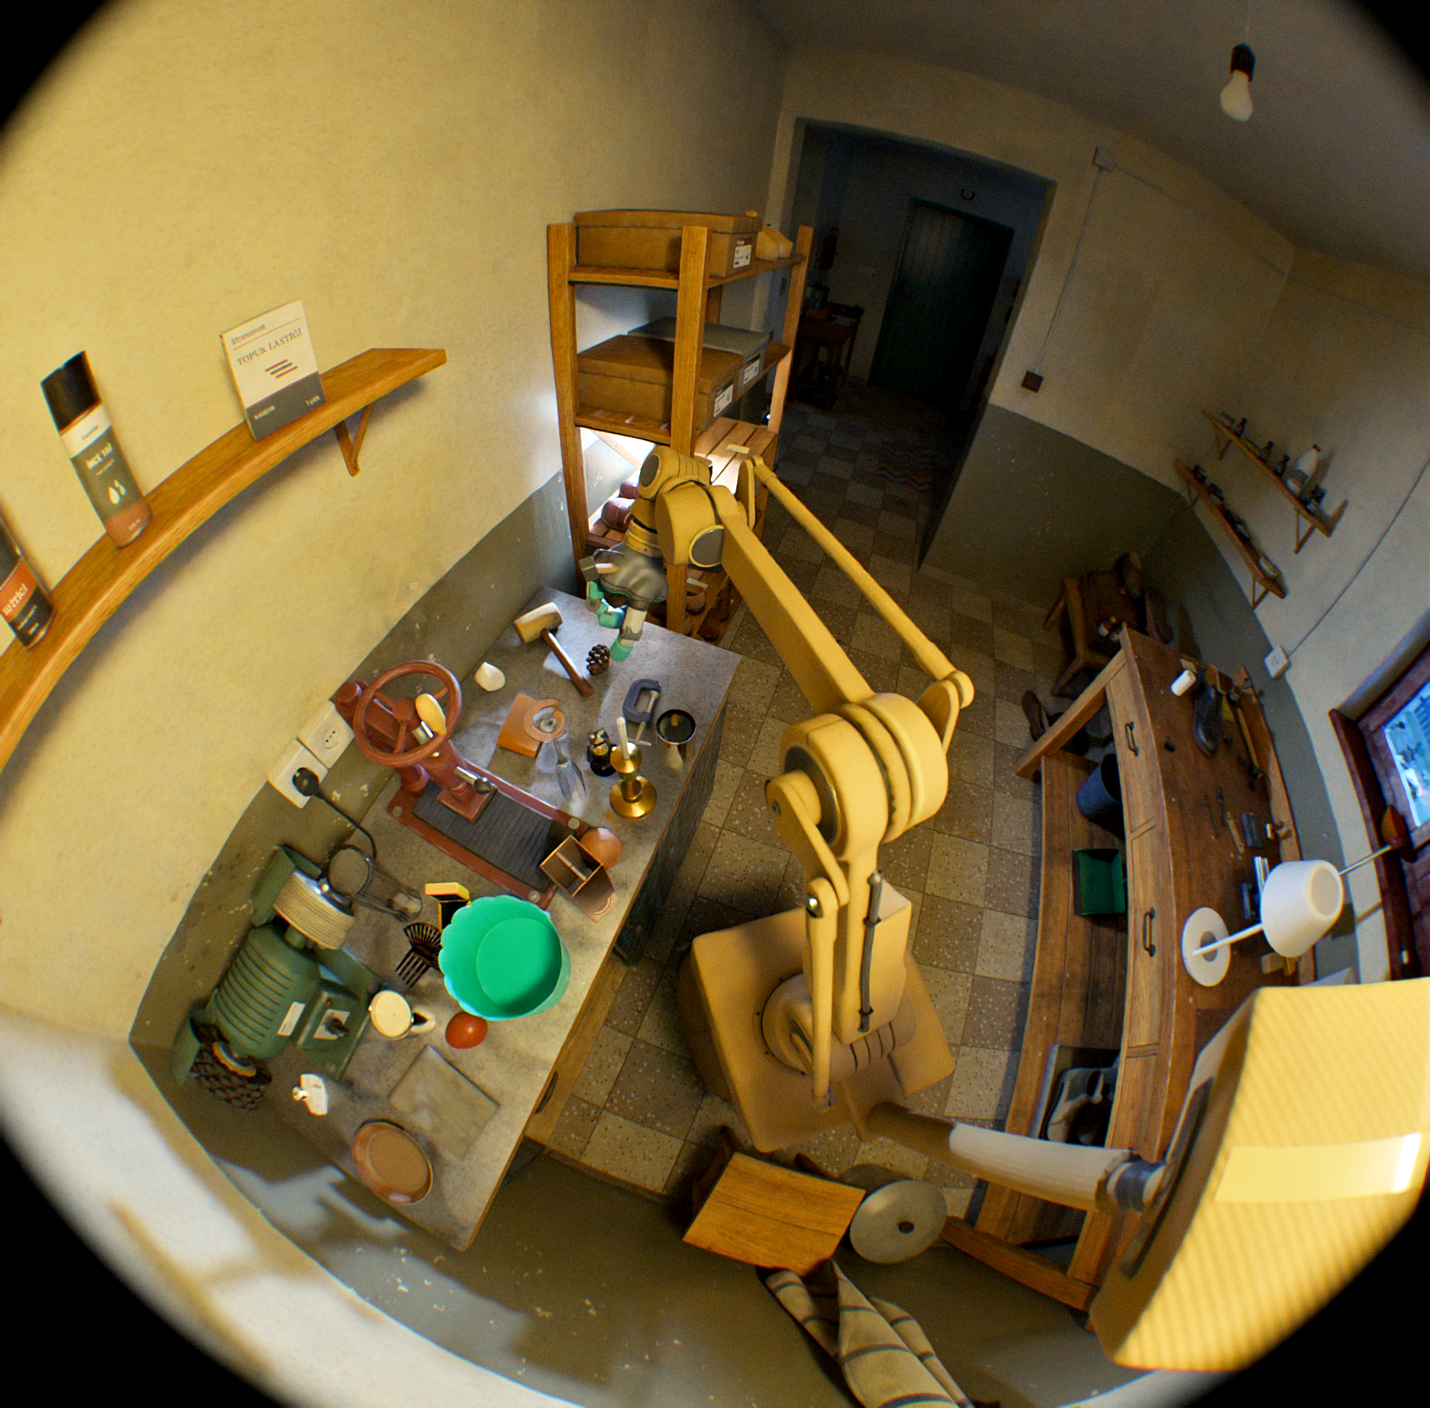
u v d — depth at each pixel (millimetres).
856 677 373
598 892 635
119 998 183
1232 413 1372
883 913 356
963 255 3604
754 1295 384
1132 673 1216
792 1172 652
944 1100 1035
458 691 527
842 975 364
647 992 1249
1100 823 1536
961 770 1884
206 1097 223
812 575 2582
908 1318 247
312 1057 422
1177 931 676
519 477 983
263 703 507
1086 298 1438
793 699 2046
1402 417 437
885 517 3053
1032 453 2009
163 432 266
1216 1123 69
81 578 181
